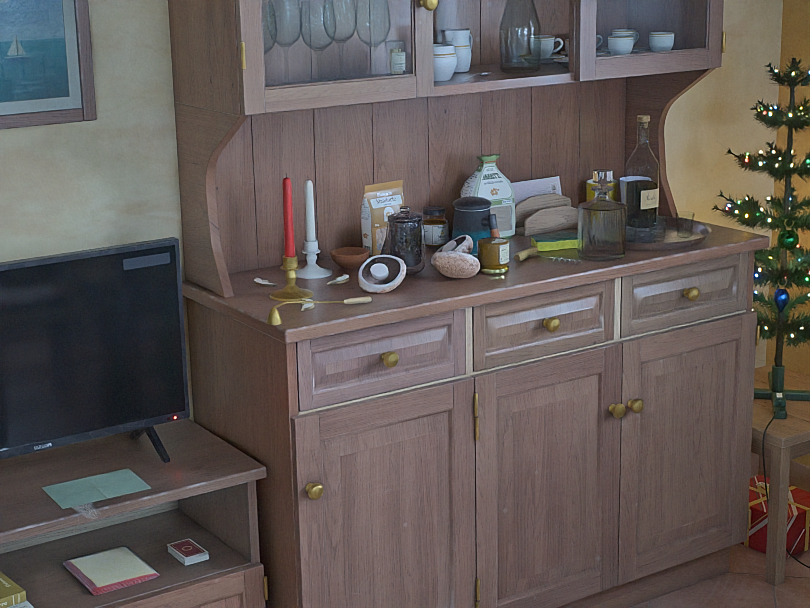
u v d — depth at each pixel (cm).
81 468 286.6
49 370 278.4
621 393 328.0
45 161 290.2
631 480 335.5
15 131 285.5
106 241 301.2
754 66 397.5
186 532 306.7
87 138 294.1
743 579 365.3
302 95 282.5
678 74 354.5
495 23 343.9
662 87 360.0
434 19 333.9
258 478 284.8
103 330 283.0
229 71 278.5
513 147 354.8
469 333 301.8
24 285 272.0
